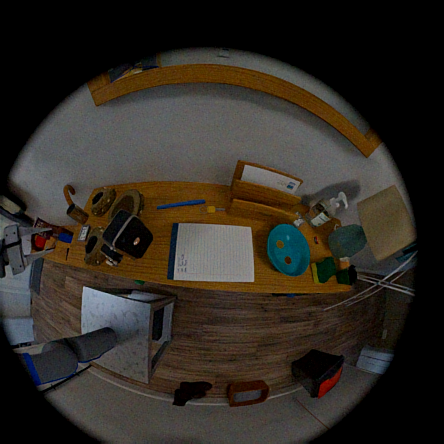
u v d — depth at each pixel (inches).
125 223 8.00
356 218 12.90
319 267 11.81
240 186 11.23
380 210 4.33
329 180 9.48
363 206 6.58
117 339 16.35
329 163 7.45
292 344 38.08
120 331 16.75
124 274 12.02
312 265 12.56
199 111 6.22
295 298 42.55
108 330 15.69
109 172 12.44
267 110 5.11
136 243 10.36
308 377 23.17
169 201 14.13
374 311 39.59
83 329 16.01
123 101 4.09
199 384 32.67
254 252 13.02
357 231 8.85
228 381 34.52
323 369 22.33
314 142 6.21
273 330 39.66
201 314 40.68
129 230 8.72
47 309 35.11
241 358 37.07
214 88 4.03
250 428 15.15
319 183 10.63
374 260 26.60
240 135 8.19
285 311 41.35
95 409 11.72
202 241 12.82
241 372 35.55
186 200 14.21
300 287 12.29
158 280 12.05
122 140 8.28
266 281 12.36
